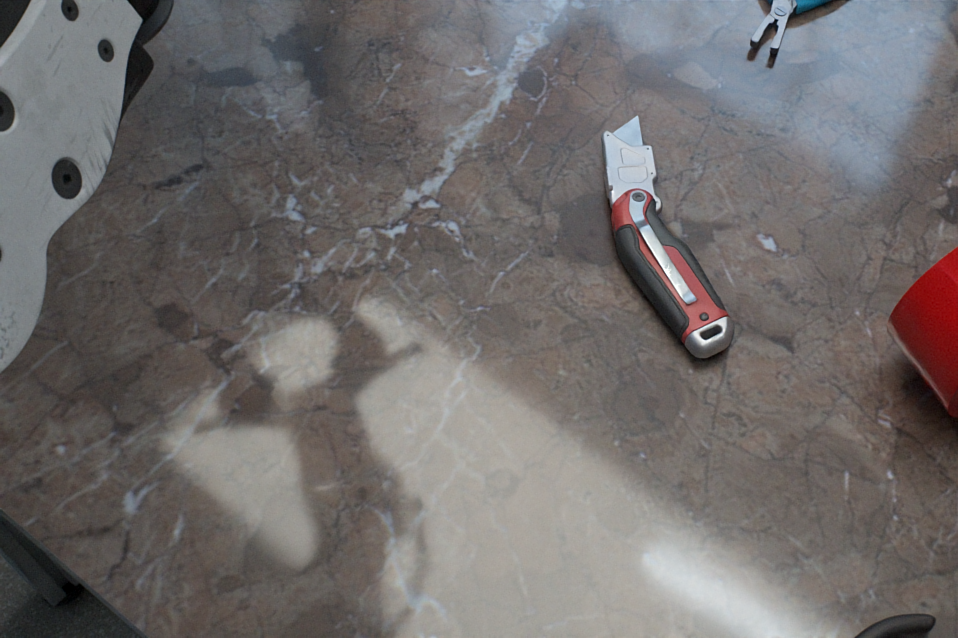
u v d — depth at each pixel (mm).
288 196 739
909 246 738
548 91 793
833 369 690
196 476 641
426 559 621
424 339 690
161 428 654
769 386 682
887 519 643
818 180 762
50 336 682
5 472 638
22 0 319
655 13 834
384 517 632
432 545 625
